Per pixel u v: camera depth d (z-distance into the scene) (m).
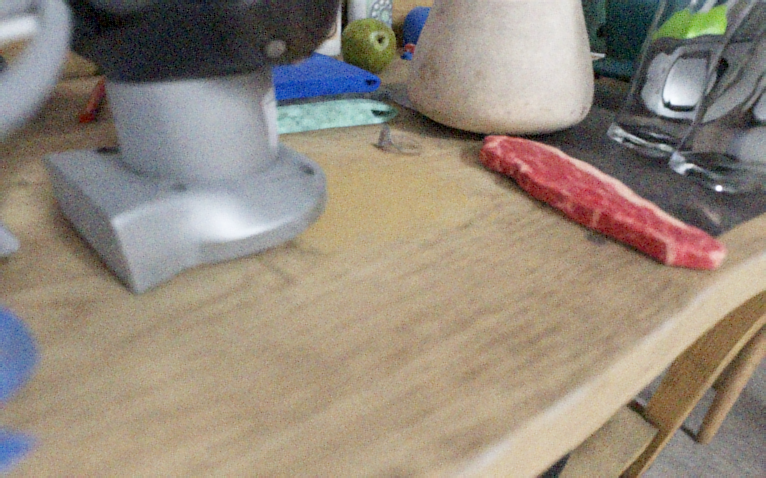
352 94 0.305
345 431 0.098
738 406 1.170
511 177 0.230
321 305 0.135
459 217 0.189
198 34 0.120
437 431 0.098
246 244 0.153
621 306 0.139
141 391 0.104
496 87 0.249
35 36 0.095
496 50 0.244
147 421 0.097
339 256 0.159
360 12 0.561
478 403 0.105
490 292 0.144
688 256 0.156
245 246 0.154
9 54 0.435
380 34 0.443
